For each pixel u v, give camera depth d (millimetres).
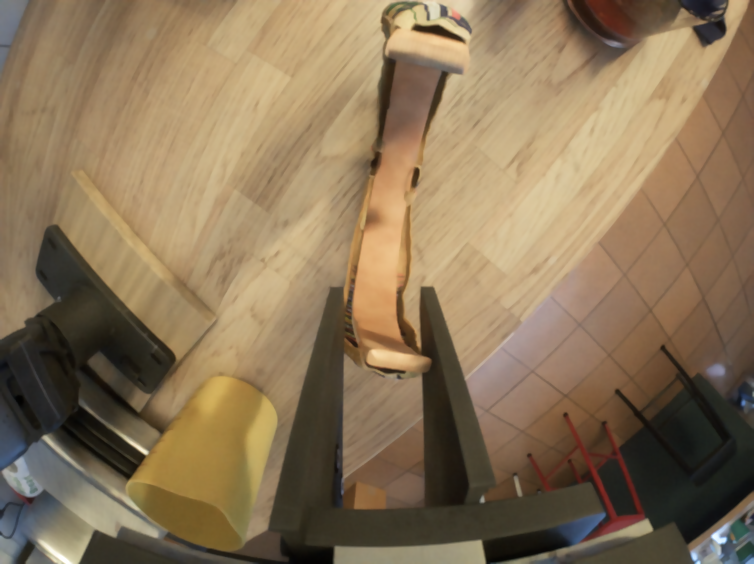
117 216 227
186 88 194
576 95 189
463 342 266
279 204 227
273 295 255
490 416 1494
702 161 977
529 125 201
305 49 186
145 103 196
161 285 238
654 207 1077
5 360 111
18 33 149
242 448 220
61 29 160
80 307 210
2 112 183
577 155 206
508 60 184
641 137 196
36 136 199
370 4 173
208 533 211
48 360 154
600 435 1580
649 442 1463
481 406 1467
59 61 173
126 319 241
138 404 297
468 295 250
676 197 1052
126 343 251
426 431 92
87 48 172
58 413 149
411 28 60
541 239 231
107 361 275
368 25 179
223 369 286
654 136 194
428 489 83
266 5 172
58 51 168
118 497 220
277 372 284
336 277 247
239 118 204
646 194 1060
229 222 233
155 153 212
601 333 1306
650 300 1238
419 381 283
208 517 226
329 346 80
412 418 301
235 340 273
